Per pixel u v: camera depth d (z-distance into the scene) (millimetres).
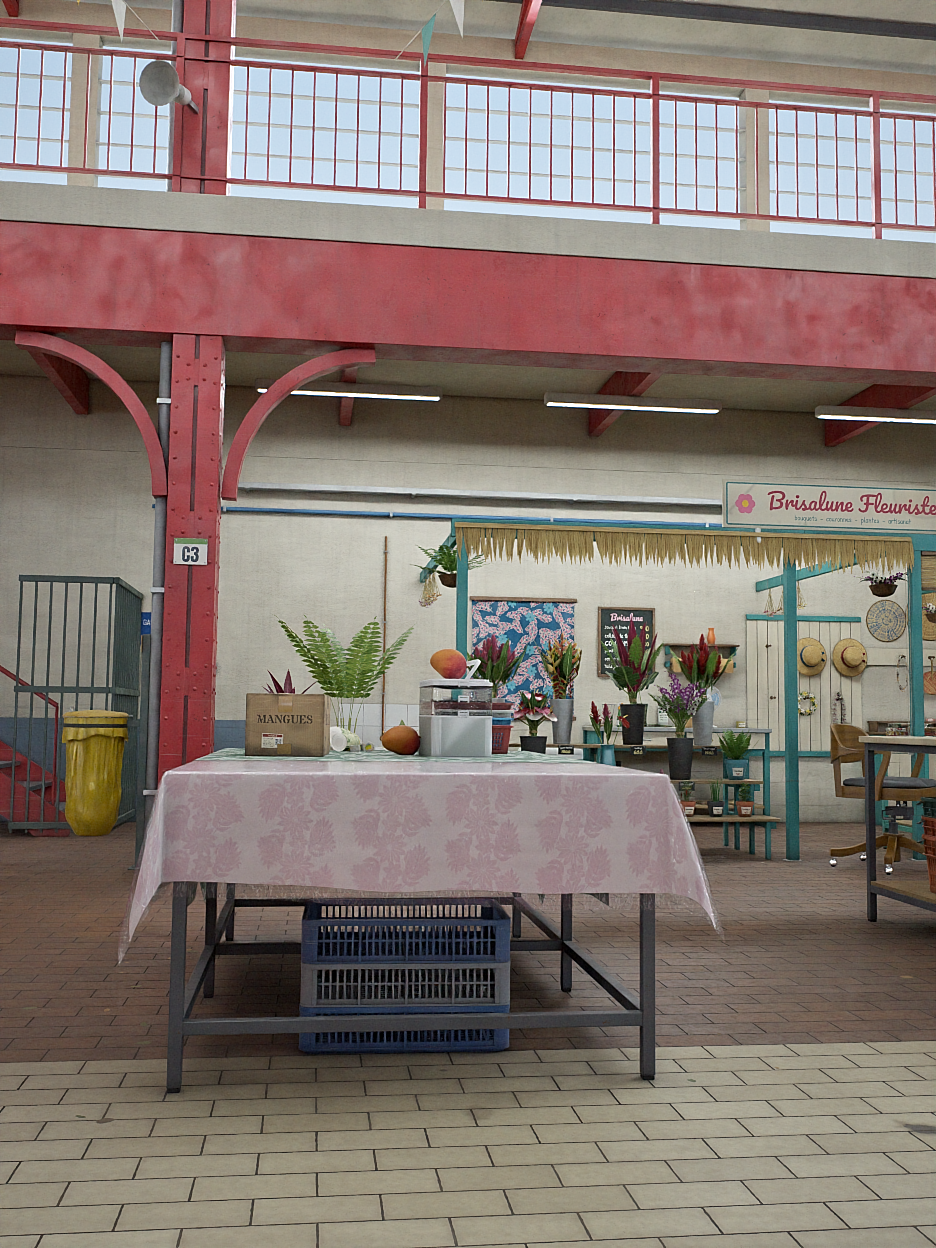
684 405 9829
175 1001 2975
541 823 3099
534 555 7976
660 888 3122
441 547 8469
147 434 7360
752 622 11252
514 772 3177
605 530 8053
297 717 4145
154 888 2890
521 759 4129
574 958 3939
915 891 5307
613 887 3103
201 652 7205
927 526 8371
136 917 2855
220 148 7477
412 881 3042
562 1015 3097
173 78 7060
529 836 3092
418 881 3043
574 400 9712
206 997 3959
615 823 3123
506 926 3392
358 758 4018
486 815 3084
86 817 7093
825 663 11285
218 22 7542
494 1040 3356
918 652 8278
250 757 3998
